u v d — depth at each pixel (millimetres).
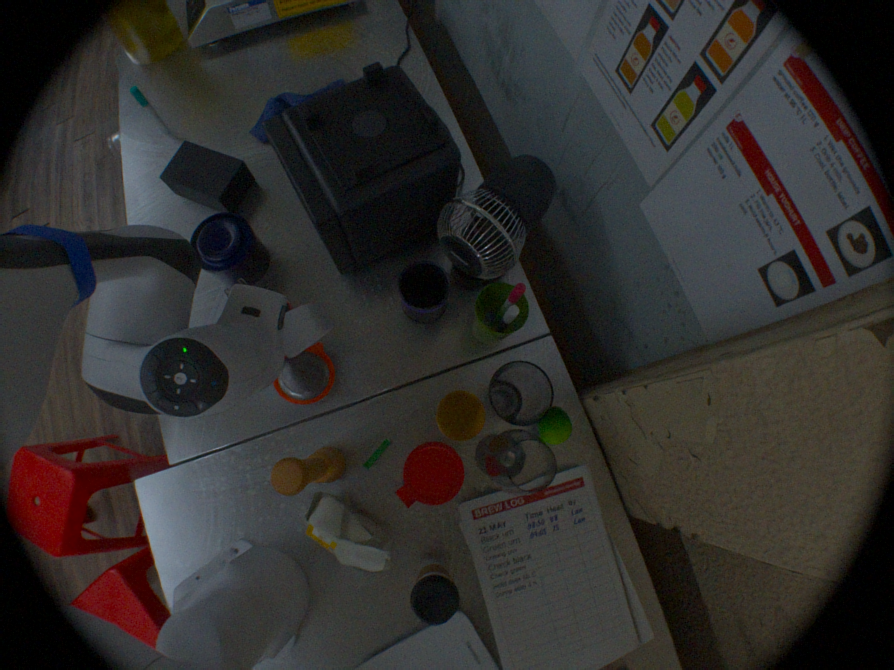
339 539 559
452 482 595
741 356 337
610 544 614
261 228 742
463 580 617
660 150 487
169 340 325
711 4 334
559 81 638
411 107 567
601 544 614
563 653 573
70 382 1427
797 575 459
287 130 565
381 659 568
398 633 594
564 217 787
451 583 527
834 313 295
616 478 667
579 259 786
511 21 701
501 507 622
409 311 650
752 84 335
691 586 748
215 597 442
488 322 590
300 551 617
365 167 515
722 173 410
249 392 399
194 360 334
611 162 592
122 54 842
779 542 340
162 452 1387
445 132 568
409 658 570
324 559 615
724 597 643
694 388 406
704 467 430
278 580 550
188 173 697
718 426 389
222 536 615
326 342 697
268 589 517
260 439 654
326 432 662
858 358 228
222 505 627
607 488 658
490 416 678
